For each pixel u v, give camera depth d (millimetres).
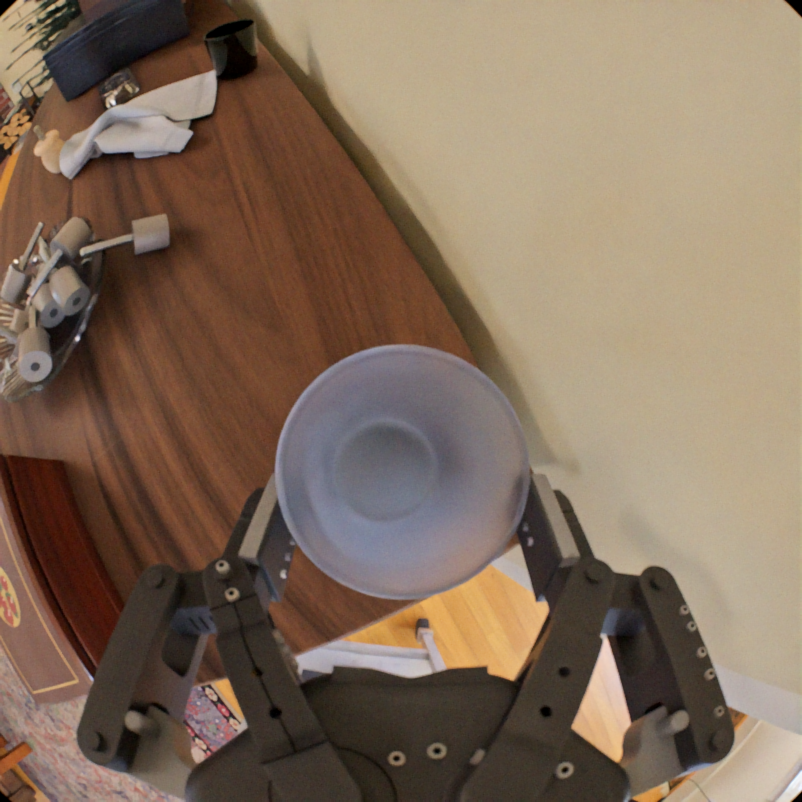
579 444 222
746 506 103
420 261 326
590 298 157
